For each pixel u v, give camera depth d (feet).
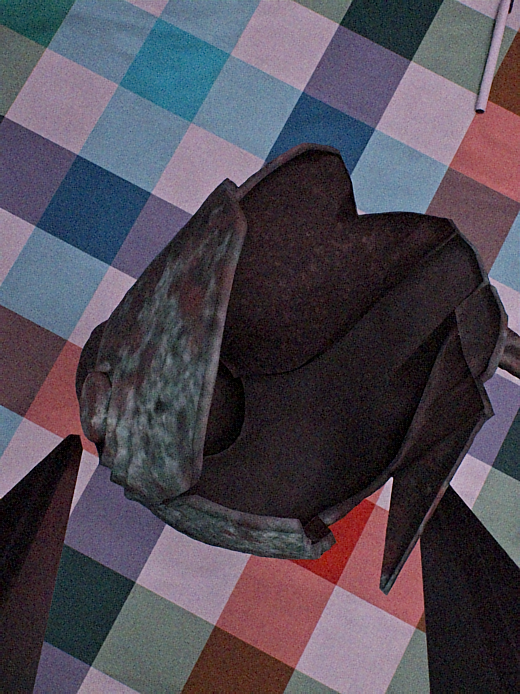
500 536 1.412
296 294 0.577
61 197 1.471
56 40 1.514
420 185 1.499
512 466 1.430
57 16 1.521
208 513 0.370
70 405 1.418
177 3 1.534
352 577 1.393
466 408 0.423
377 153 1.505
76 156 1.483
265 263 0.554
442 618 0.394
